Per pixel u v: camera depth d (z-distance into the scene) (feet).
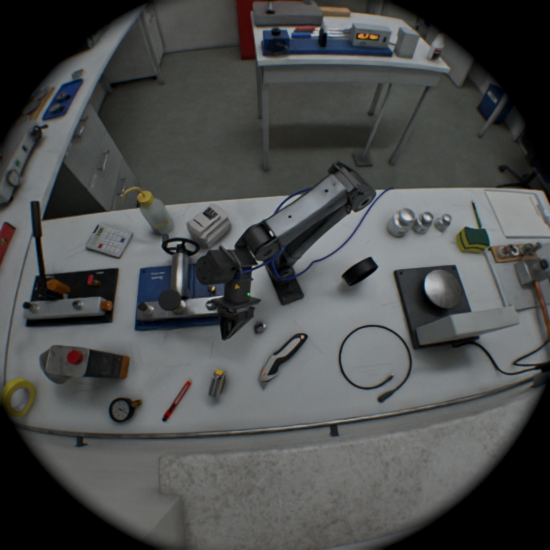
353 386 2.269
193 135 7.597
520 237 2.849
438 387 2.246
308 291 2.611
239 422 2.163
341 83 8.655
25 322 2.479
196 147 7.395
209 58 9.388
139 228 2.904
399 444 1.035
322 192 1.710
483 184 6.929
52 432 1.736
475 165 7.215
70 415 2.149
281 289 2.584
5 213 3.045
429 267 2.635
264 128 5.756
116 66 8.055
